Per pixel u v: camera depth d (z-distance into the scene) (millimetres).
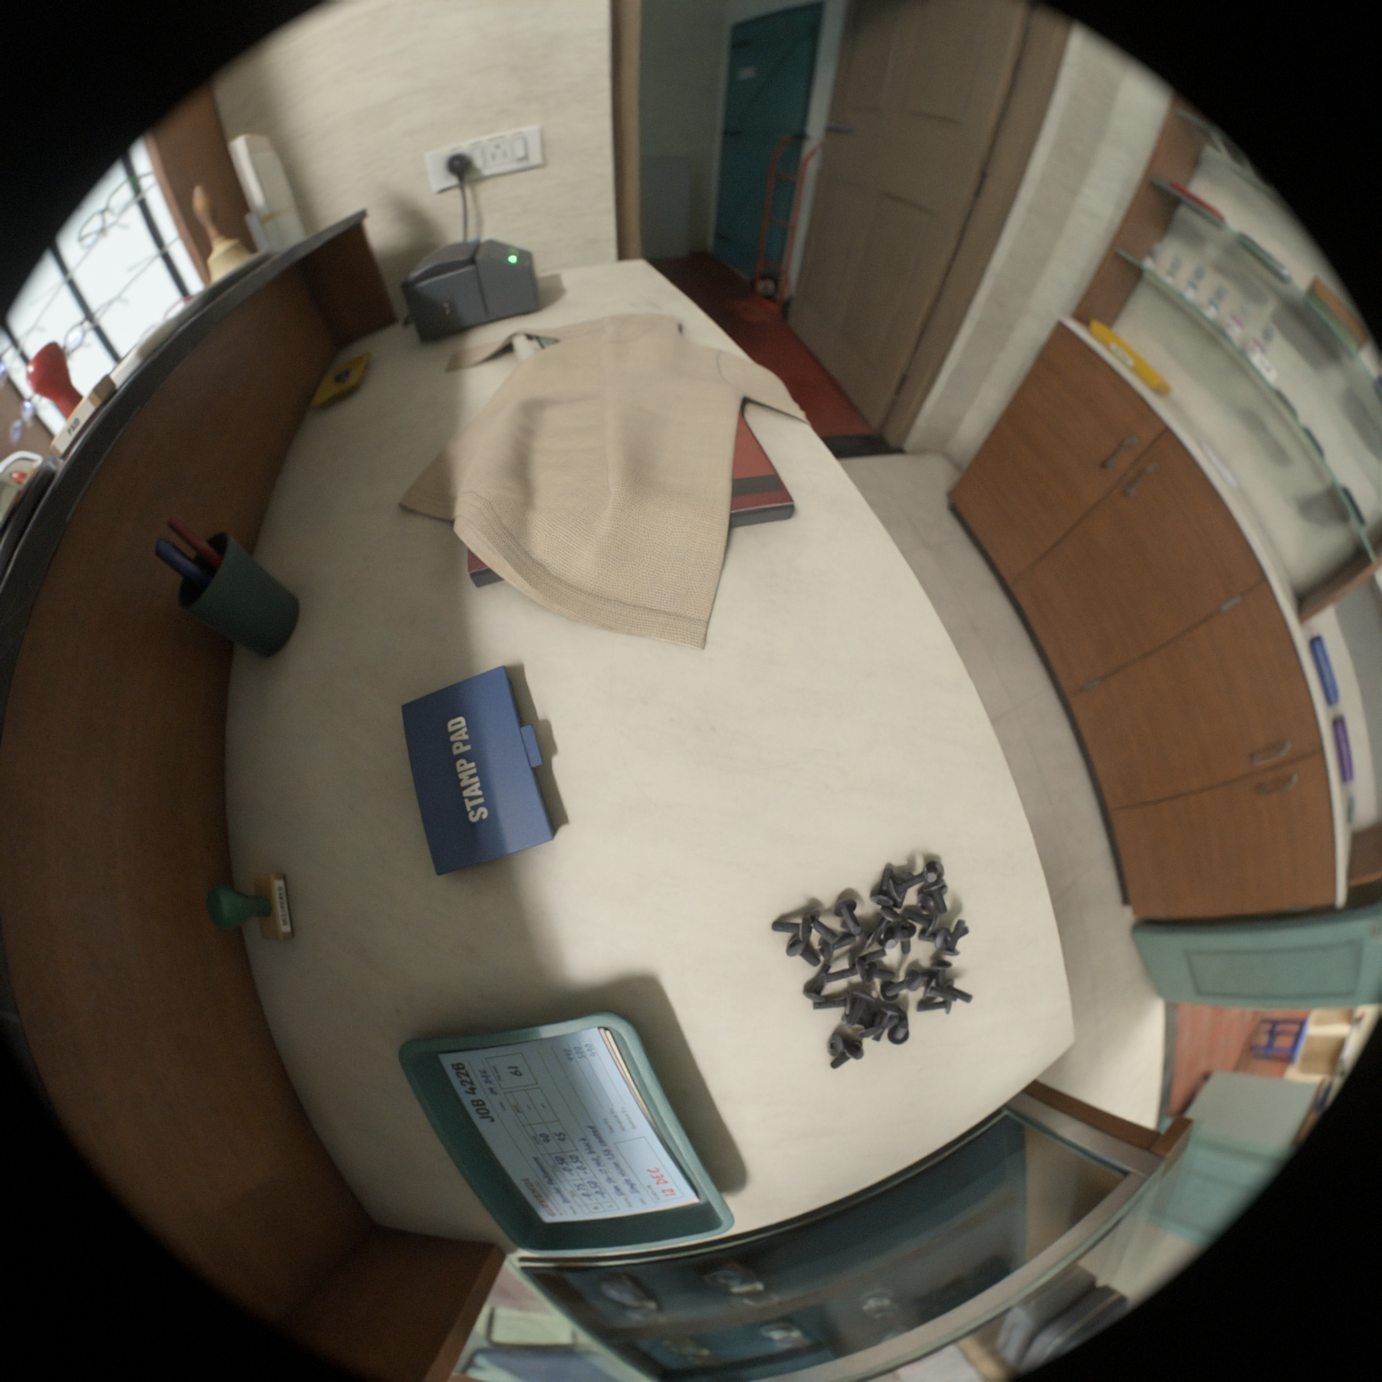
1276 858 274
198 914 142
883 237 899
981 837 227
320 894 198
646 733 247
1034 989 187
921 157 514
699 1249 140
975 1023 182
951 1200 152
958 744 249
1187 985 533
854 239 1039
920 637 276
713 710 253
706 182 1758
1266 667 338
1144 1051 587
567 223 485
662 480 288
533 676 256
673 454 301
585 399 332
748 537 299
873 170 709
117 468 99
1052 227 449
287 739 232
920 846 226
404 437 343
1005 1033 176
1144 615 676
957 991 181
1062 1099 142
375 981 182
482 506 249
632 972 199
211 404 197
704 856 224
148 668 151
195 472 195
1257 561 318
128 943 72
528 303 426
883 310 1112
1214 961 433
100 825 82
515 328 429
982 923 207
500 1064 166
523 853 220
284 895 189
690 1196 135
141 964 74
